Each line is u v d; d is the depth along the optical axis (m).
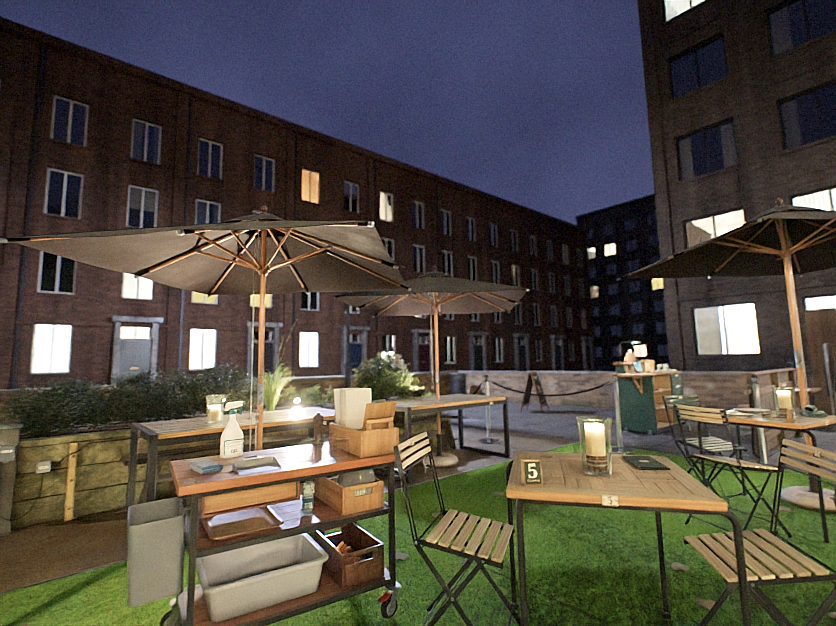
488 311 6.280
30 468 3.418
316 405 5.848
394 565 2.106
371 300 5.431
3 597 2.327
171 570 1.699
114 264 3.000
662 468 1.826
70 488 3.523
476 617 2.074
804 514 3.302
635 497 1.469
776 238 4.168
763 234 4.112
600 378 10.569
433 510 3.575
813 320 7.696
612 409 10.238
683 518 3.285
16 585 2.451
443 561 2.657
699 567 2.516
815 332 7.667
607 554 2.691
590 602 2.181
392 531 2.120
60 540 3.082
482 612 2.104
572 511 3.469
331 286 4.101
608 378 10.421
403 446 1.919
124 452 3.820
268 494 1.868
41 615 2.166
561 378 11.365
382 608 2.036
